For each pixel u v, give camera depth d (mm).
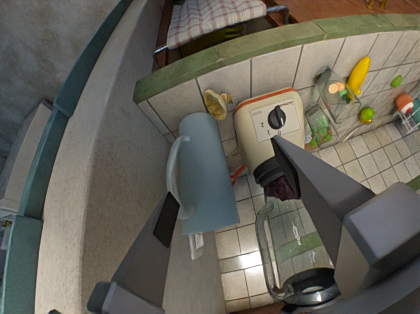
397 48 228
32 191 127
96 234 129
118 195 177
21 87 744
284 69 264
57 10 540
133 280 53
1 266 875
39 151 151
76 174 142
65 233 113
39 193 136
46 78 803
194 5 343
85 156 149
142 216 216
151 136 303
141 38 329
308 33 216
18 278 80
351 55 247
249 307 514
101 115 174
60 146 179
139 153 247
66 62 792
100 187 150
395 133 604
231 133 414
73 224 115
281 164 75
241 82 275
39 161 144
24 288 83
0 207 492
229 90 286
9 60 564
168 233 84
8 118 862
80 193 128
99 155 158
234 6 297
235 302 534
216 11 290
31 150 754
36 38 581
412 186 481
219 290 520
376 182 556
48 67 754
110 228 150
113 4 654
